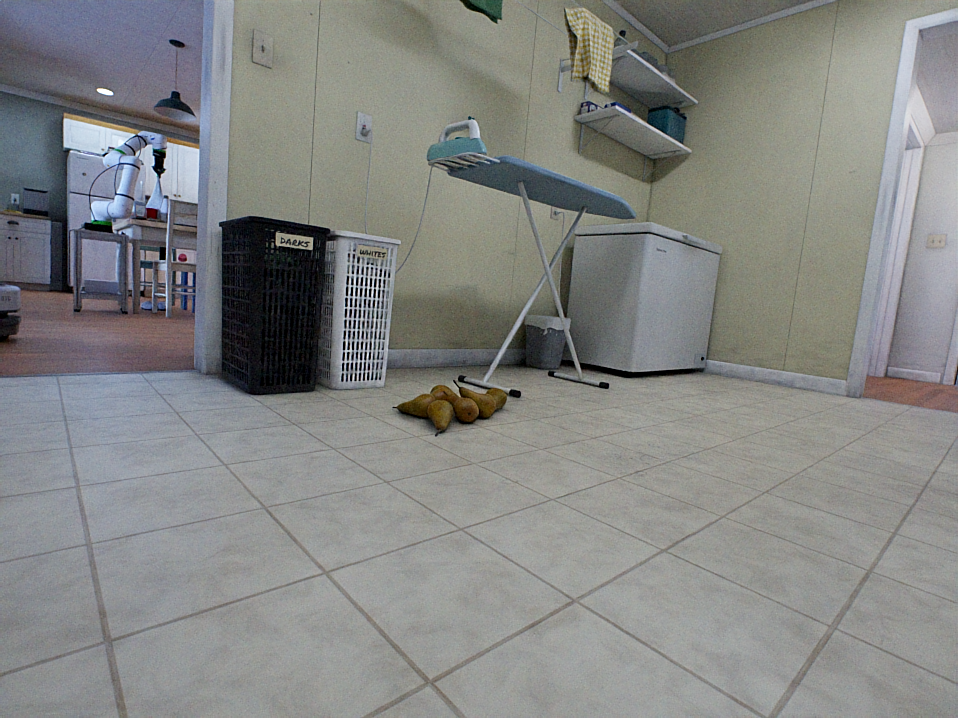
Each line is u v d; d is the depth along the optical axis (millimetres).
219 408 1392
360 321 1793
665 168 3624
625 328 2766
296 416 1381
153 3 3782
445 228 2503
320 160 2032
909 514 1034
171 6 3806
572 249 3198
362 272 1896
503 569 690
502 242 2778
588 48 2273
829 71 2864
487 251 2713
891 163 2650
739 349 3260
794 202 3010
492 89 2576
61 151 6270
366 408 1546
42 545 642
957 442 1812
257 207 1896
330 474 980
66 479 846
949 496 1176
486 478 1035
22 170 6052
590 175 3214
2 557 608
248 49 1796
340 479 959
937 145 4144
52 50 4766
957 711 491
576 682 492
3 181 5953
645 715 458
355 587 617
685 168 3513
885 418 2199
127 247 3899
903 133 2636
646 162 3615
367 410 1522
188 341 2691
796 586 709
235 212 1847
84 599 546
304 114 1962
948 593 723
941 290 4141
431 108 2347
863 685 519
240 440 1135
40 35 4463
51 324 2894
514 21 2608
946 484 1272
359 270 1756
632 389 2393
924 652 582
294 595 590
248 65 1804
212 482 891
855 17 2766
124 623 516
